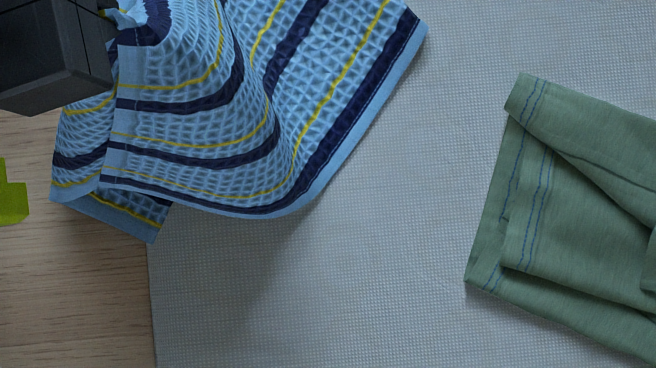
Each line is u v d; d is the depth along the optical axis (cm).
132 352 64.4
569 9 65.8
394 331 64.2
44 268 64.7
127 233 64.9
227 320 64.3
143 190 60.5
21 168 65.2
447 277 64.5
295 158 63.4
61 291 64.6
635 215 63.5
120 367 64.3
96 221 65.0
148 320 64.5
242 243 64.6
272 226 64.7
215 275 64.5
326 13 65.1
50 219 65.0
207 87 49.8
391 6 64.6
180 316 64.4
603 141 63.7
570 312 63.7
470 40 65.6
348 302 64.4
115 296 64.6
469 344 64.2
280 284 64.4
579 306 64.0
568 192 64.0
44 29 29.3
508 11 65.8
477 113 65.3
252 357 64.1
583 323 63.6
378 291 64.4
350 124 64.9
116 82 48.3
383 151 65.1
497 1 65.8
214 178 57.2
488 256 64.3
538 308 63.6
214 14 54.7
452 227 64.7
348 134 64.9
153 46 45.1
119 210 64.4
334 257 64.6
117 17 42.4
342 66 64.9
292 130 64.1
